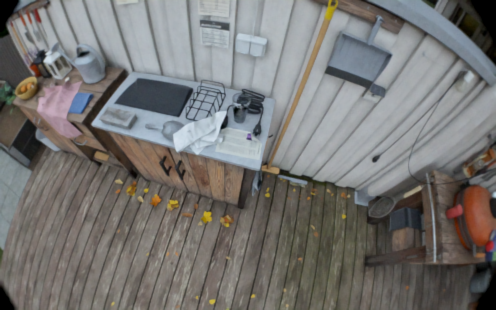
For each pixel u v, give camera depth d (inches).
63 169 66.09
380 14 22.67
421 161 43.06
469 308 43.63
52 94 38.94
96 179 66.24
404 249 44.41
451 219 32.92
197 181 52.49
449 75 25.51
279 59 37.40
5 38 35.10
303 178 74.39
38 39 38.19
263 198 69.56
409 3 19.96
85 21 33.91
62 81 42.72
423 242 43.55
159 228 61.66
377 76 30.91
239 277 56.46
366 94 36.92
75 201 60.96
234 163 36.37
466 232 28.65
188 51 39.25
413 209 49.11
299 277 57.51
